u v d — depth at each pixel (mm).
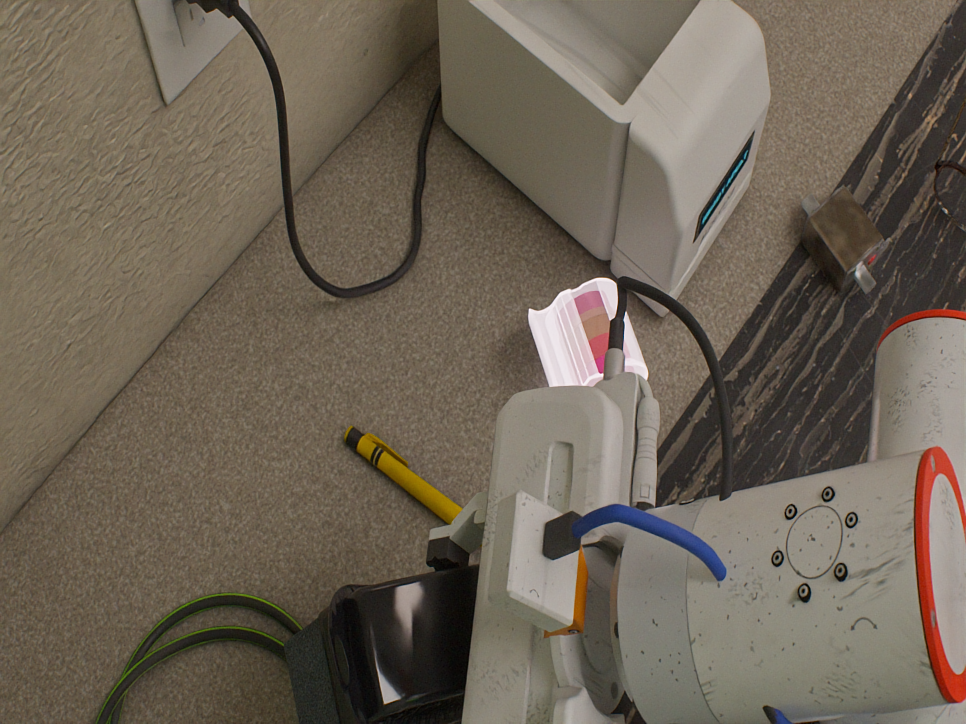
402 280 903
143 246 810
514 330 885
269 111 854
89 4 649
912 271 900
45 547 821
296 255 809
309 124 907
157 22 698
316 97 896
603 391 567
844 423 850
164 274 848
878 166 939
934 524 407
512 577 451
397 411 860
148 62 718
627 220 835
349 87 927
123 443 852
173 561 817
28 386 777
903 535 398
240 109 824
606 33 930
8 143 650
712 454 843
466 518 589
